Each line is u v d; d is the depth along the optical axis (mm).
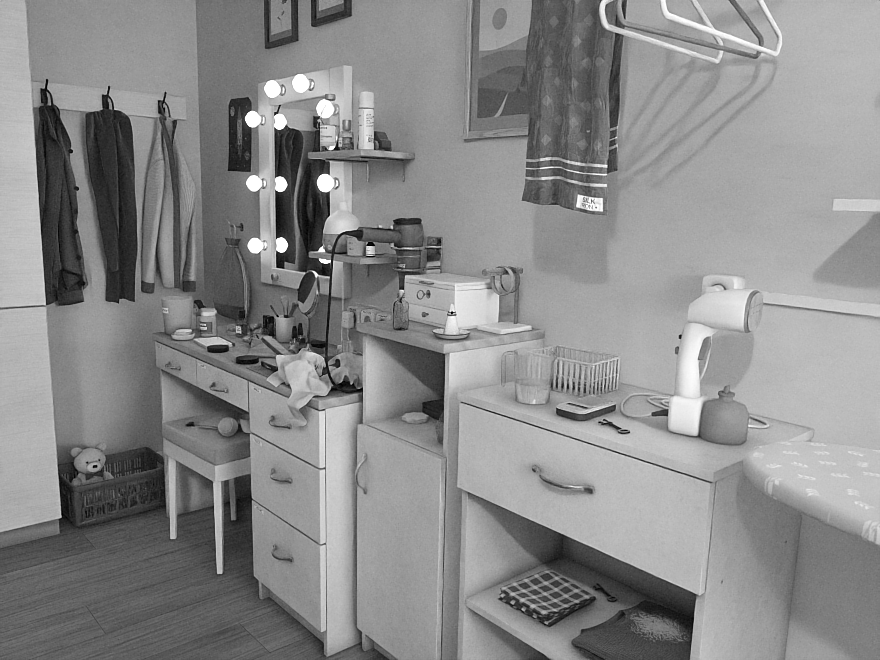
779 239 1457
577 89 1440
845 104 1341
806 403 1448
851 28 1320
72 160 3095
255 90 2990
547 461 1464
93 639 2164
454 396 1759
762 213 1477
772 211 1462
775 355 1486
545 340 1947
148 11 3203
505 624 1636
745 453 1282
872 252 1332
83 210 3152
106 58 3121
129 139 3145
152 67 3249
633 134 1684
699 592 1233
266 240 2966
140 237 3325
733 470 1232
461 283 1889
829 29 1348
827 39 1353
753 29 1349
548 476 1465
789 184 1431
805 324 1435
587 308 1832
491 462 1586
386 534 1966
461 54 2078
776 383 1490
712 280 1525
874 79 1301
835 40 1342
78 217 3143
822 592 1459
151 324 3416
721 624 1301
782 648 1509
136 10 3170
